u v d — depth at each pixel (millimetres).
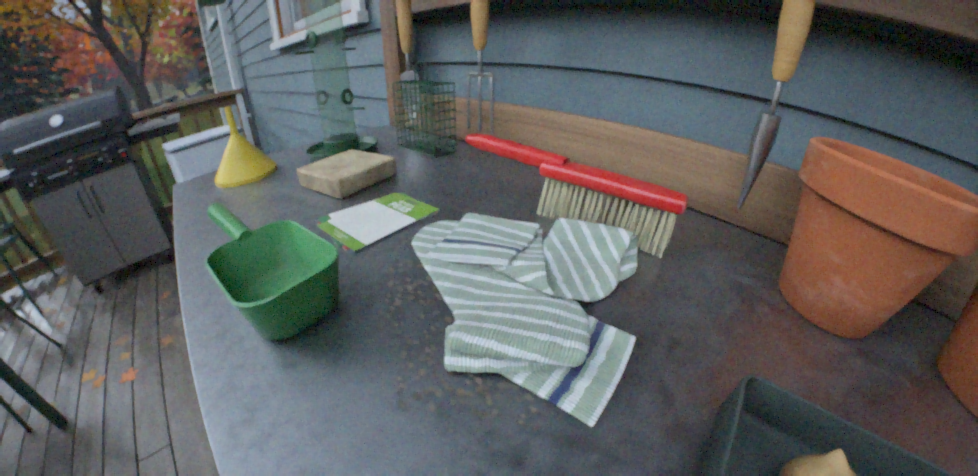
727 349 204
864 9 177
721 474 107
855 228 164
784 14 207
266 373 194
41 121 1013
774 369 184
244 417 166
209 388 179
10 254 1908
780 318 224
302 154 637
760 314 230
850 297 180
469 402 182
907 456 89
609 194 322
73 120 1116
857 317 181
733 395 146
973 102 152
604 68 461
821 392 162
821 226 193
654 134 398
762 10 280
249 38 1792
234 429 158
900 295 153
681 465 141
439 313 246
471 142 416
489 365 195
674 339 216
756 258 301
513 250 284
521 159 379
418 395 185
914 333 187
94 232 1360
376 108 986
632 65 429
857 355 180
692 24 350
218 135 1488
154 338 1250
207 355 202
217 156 1525
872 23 201
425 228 350
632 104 460
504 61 586
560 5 463
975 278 165
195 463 814
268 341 218
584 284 265
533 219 373
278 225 276
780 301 242
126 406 936
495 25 569
